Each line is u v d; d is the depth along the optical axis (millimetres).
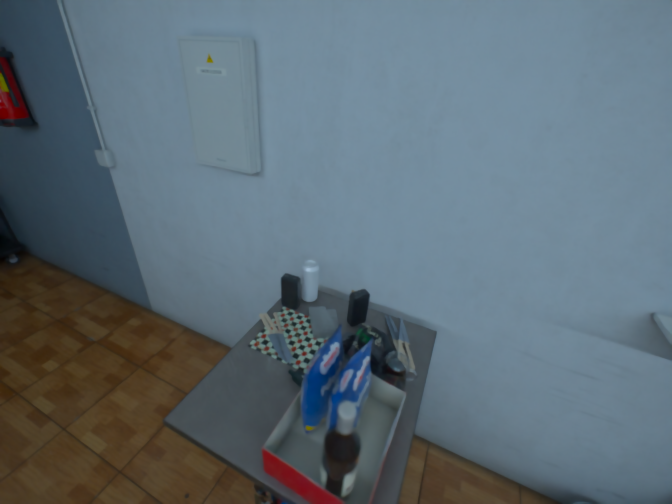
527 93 876
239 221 1599
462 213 1098
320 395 709
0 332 2201
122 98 1574
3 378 1897
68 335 2211
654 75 757
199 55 1187
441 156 1045
